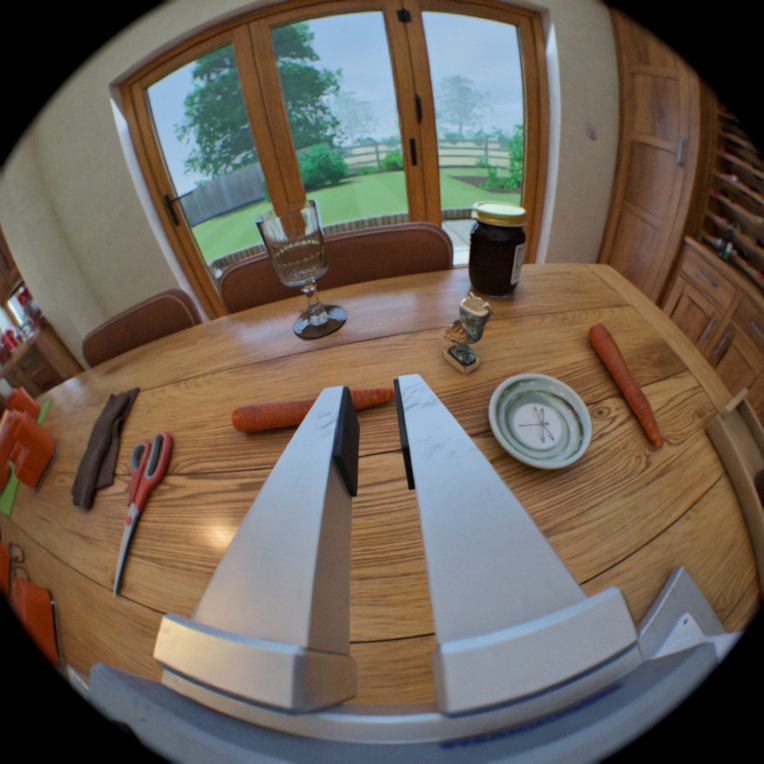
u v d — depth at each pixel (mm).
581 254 1521
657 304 1111
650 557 120
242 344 361
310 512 51
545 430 211
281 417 242
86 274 1028
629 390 212
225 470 230
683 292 887
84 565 138
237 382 309
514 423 220
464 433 64
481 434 228
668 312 1045
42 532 146
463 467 55
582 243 1454
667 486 152
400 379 91
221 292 427
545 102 827
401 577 160
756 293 365
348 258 438
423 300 373
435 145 1100
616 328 296
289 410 243
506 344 297
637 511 149
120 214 883
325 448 67
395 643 127
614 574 124
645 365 247
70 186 566
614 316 313
